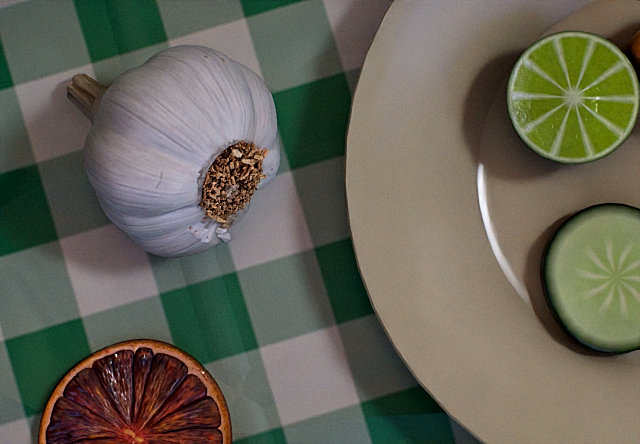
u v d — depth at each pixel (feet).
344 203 1.911
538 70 1.830
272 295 1.905
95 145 1.758
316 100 1.917
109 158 1.740
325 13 1.922
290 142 1.914
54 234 1.908
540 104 1.828
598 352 1.883
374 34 1.846
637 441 1.844
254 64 1.919
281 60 1.919
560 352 1.875
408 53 1.858
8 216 1.910
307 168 1.913
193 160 1.739
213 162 1.749
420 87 1.865
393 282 1.841
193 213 1.769
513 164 1.895
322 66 1.919
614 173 1.895
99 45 1.921
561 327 1.875
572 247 1.862
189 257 1.907
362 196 1.842
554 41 1.832
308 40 1.921
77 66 1.919
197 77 1.752
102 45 1.921
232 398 1.898
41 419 1.889
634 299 1.859
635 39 1.842
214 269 1.906
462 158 1.887
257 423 1.897
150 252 1.826
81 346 1.901
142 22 1.922
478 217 1.889
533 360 1.864
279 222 1.909
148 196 1.736
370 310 1.904
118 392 1.885
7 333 1.902
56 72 1.919
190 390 1.886
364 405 1.898
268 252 1.907
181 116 1.730
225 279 1.906
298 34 1.921
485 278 1.878
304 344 1.902
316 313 1.904
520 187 1.894
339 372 1.900
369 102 1.848
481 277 1.876
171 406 1.885
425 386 1.824
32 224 1.909
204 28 1.921
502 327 1.868
